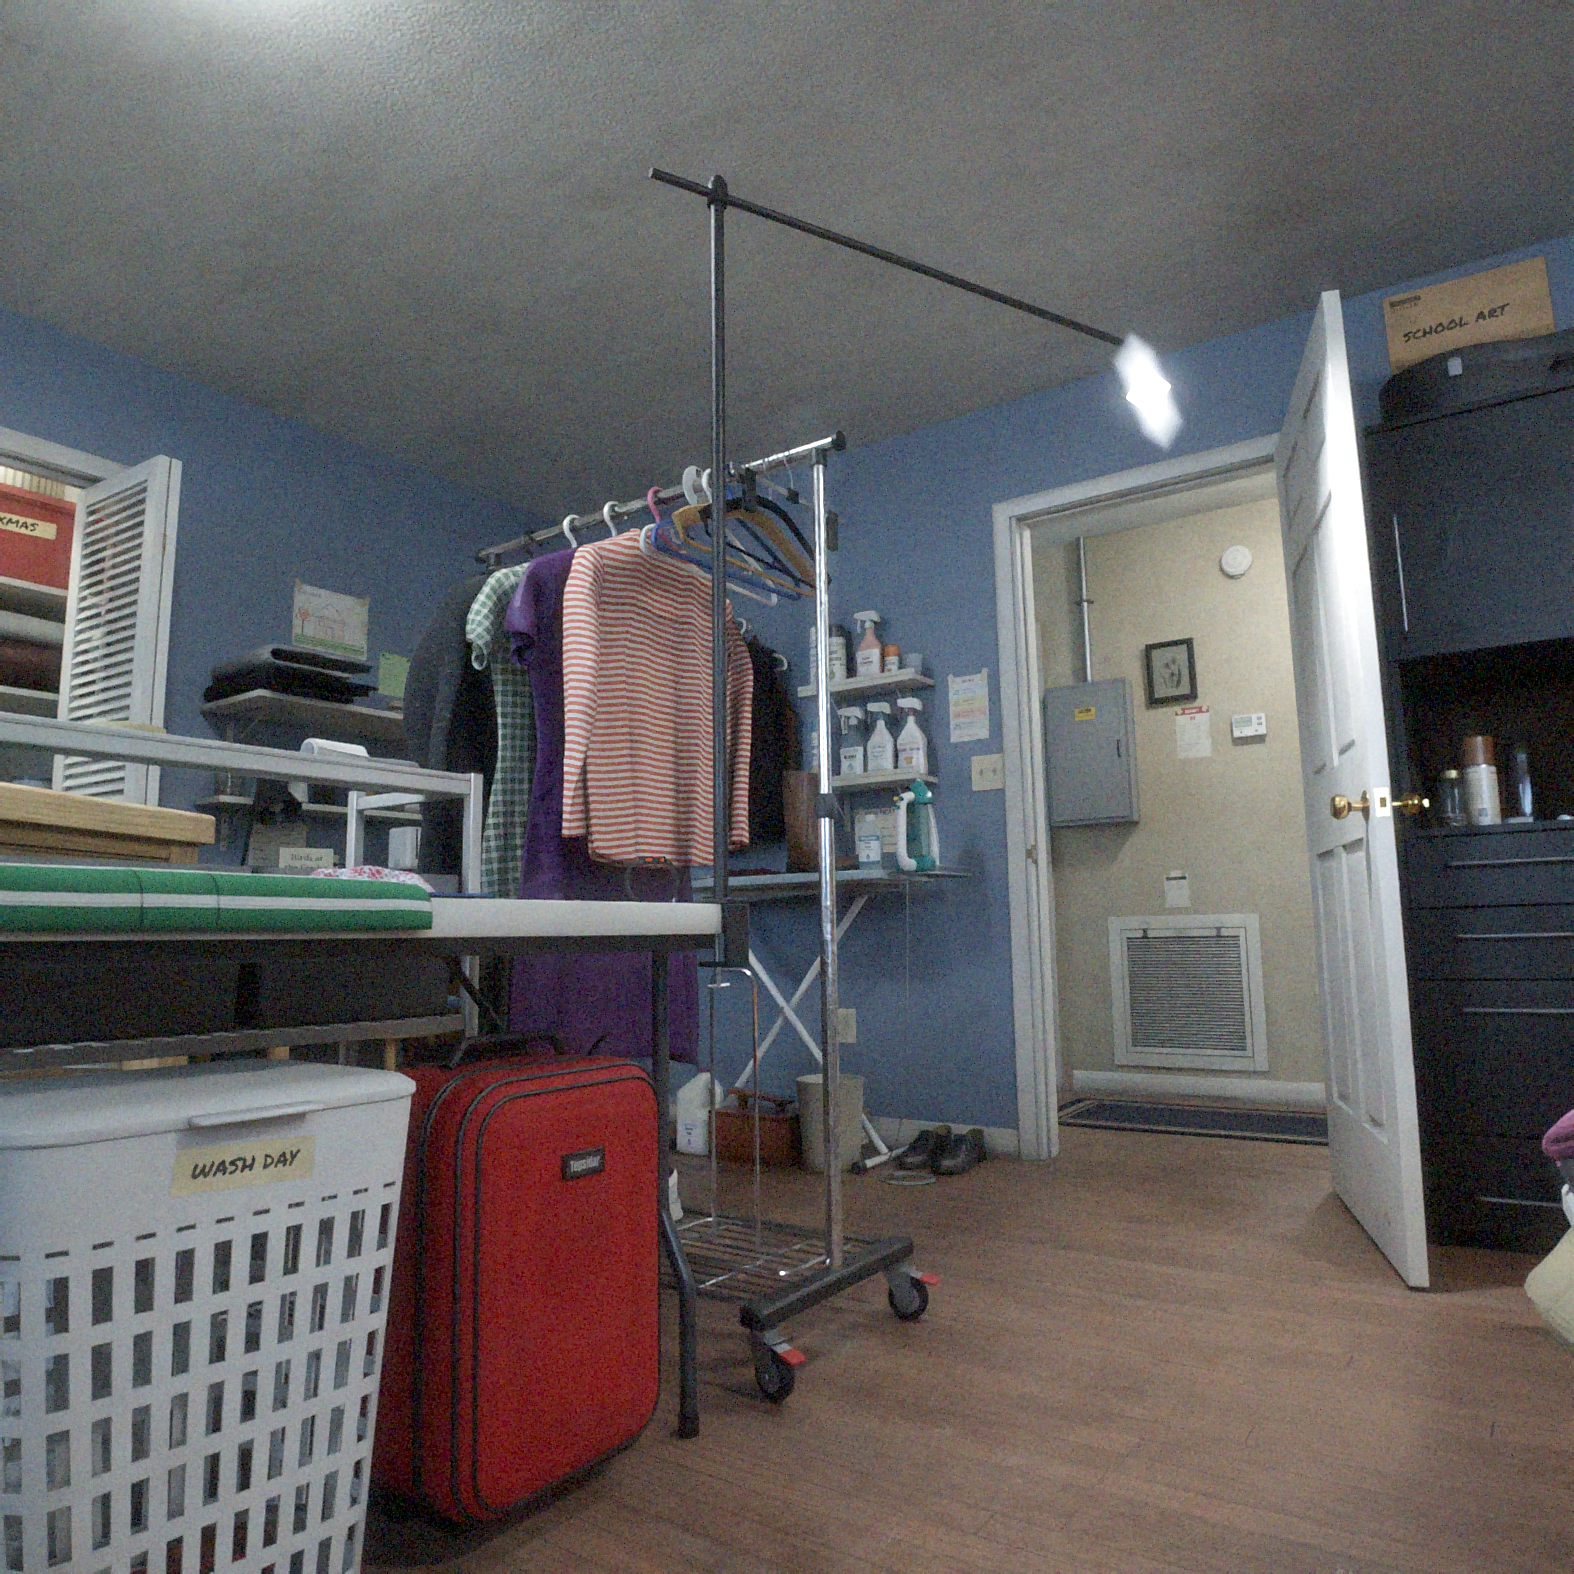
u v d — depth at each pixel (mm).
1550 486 2287
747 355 3288
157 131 2288
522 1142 1243
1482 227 2683
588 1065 1381
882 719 3630
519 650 2073
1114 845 4677
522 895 2005
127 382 3179
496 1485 1169
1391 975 2070
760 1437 1484
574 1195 1296
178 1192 940
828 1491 1333
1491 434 2362
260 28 2031
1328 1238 2363
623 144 2381
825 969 1863
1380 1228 2224
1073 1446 1436
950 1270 2217
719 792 1592
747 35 2087
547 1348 1242
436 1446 1159
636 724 2098
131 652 2858
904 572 3763
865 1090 3640
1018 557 3530
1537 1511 1221
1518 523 2316
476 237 2693
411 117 2280
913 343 3234
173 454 3277
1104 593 4819
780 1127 3238
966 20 2057
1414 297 2545
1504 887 2265
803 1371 1712
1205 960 4418
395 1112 1125
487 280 2876
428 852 2093
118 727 1537
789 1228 2087
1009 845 3416
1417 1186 2010
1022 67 2176
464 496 4199
